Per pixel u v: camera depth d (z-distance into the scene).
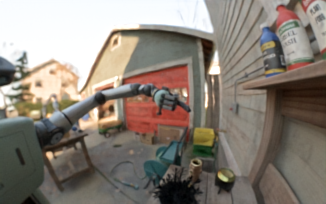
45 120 0.219
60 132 0.261
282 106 0.168
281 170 0.140
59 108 4.867
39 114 3.201
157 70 2.419
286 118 0.175
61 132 0.267
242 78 0.608
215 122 1.678
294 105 0.114
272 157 0.187
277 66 0.132
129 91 0.445
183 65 2.044
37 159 0.132
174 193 0.214
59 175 0.819
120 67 3.112
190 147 1.970
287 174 0.104
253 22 0.269
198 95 1.916
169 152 0.872
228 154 0.832
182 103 0.343
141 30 2.486
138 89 0.443
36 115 2.986
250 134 0.469
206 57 2.364
